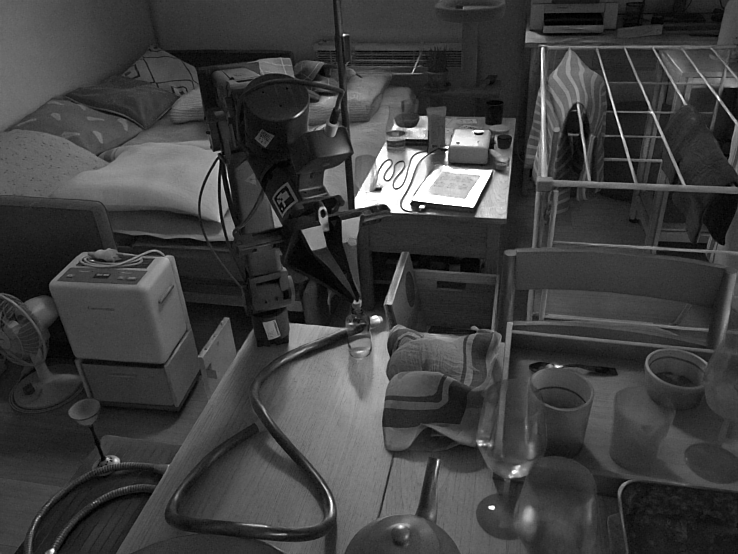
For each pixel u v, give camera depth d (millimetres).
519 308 2434
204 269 2089
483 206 2205
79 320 1859
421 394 928
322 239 616
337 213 647
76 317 1855
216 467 889
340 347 1097
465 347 997
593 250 1148
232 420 964
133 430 1997
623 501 755
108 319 1840
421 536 647
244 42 3695
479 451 890
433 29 3440
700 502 760
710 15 3072
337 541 782
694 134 1340
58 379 2167
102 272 1838
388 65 3510
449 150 2480
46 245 2056
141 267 1851
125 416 2051
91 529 1137
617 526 719
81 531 1136
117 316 1829
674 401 919
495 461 830
